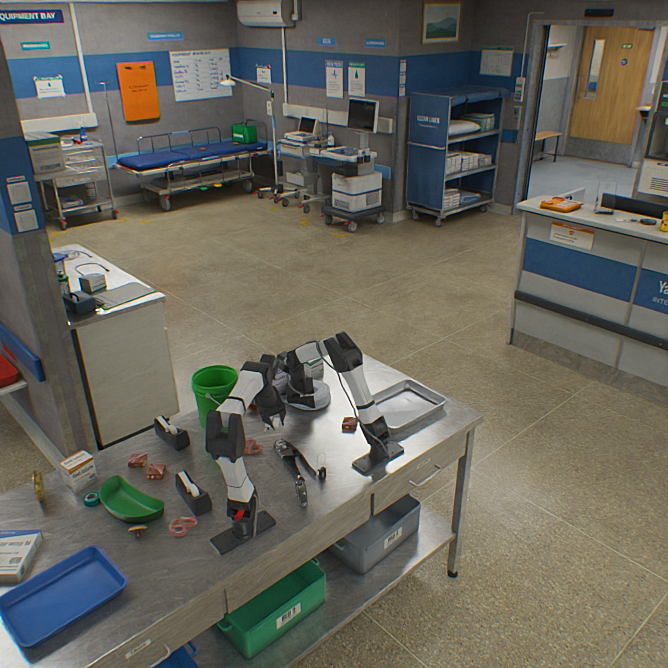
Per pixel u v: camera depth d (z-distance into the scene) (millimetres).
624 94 9856
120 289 3596
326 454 2258
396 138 7200
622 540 3063
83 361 3337
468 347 4809
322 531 2044
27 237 2871
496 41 7235
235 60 8794
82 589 1738
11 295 3200
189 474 2168
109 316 3337
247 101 9009
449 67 7380
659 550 3005
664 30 9072
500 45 7215
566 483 3432
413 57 6942
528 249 4424
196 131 8773
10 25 6874
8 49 6939
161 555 1848
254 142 8710
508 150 7576
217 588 1763
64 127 7558
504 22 7090
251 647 2196
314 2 7434
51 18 7108
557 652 2537
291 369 2358
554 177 9525
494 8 7124
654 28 9251
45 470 3570
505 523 3171
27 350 3244
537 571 2901
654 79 9377
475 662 2501
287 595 2460
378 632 2625
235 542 1876
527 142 7482
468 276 6071
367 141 7177
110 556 1846
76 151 7229
